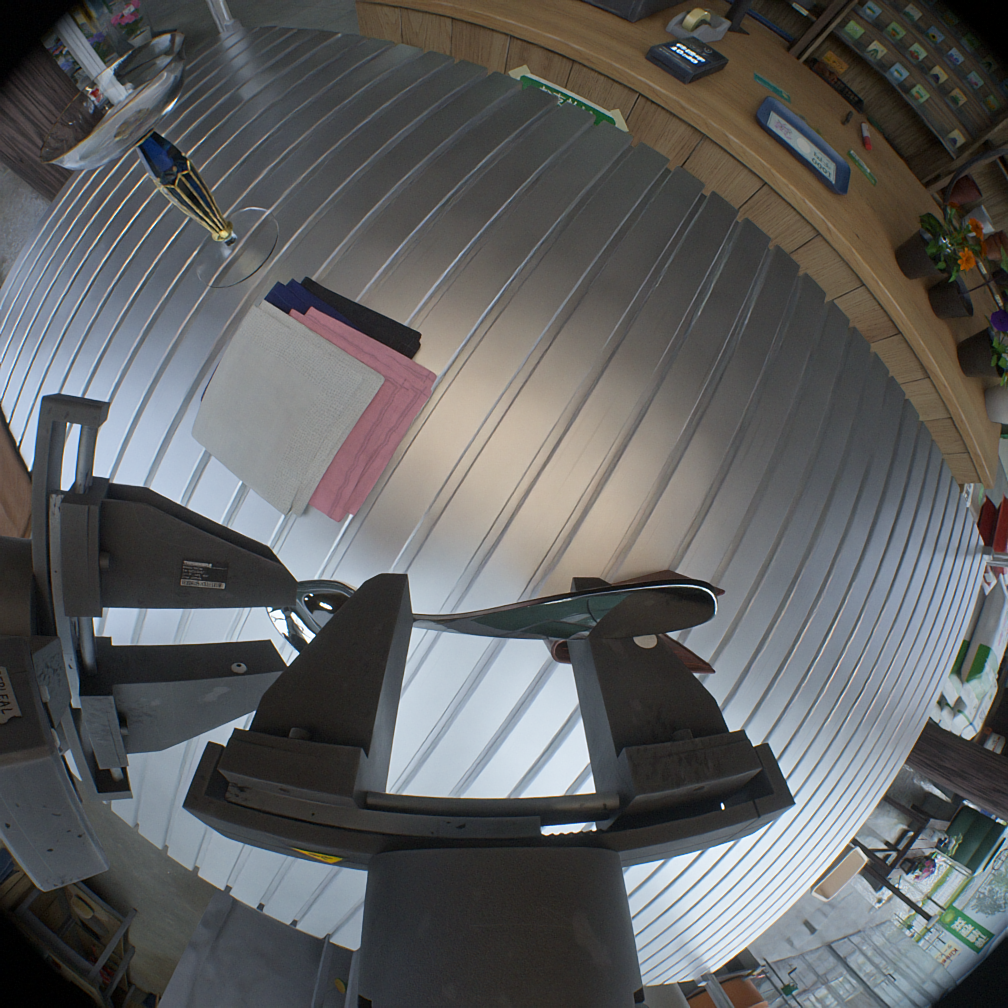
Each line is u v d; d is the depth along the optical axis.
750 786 0.081
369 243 0.268
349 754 0.075
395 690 0.116
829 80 0.896
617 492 0.294
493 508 0.283
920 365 0.487
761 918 0.345
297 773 0.068
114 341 0.236
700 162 0.473
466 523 0.280
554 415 0.288
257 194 0.252
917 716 0.370
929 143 0.826
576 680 0.131
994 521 1.056
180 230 0.244
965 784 0.672
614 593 0.110
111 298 0.233
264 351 0.239
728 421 0.307
